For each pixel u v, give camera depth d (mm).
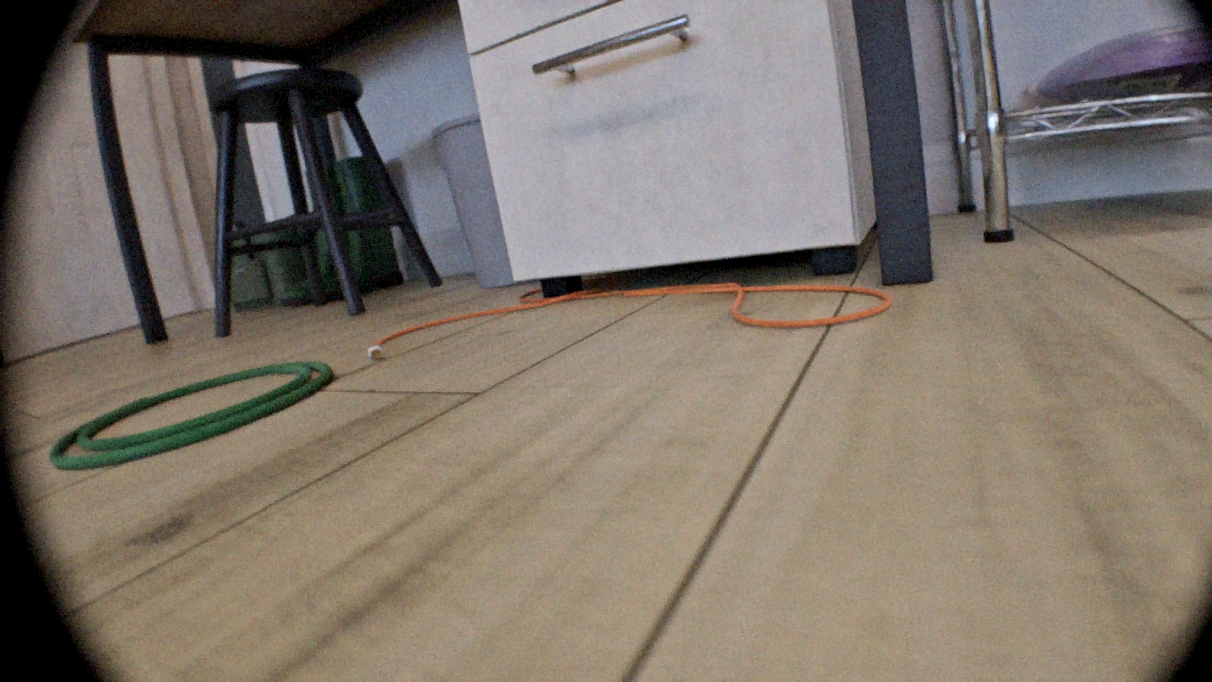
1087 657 94
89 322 1971
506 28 601
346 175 1423
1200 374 194
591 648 126
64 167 1875
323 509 219
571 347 432
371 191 1467
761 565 145
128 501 253
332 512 215
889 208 444
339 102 1096
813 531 156
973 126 950
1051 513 140
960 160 937
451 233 1544
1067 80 649
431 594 155
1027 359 249
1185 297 289
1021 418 195
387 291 1374
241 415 360
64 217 1884
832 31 469
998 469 167
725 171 536
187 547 199
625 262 610
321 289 1280
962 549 135
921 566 132
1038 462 165
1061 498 145
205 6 1102
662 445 229
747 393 271
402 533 192
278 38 1393
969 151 925
